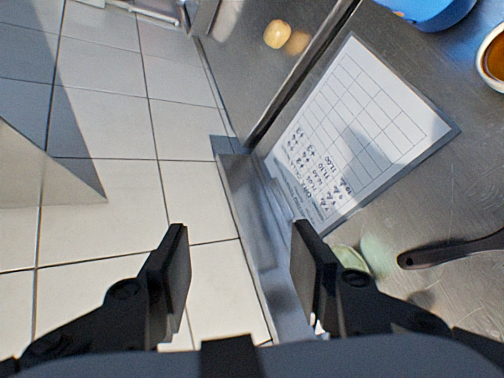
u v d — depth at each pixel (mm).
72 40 593
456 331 64
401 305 72
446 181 272
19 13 558
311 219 447
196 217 491
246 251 476
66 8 648
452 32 259
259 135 597
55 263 340
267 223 527
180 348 356
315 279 85
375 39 336
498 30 191
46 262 334
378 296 69
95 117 504
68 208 386
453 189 266
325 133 414
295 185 480
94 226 391
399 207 318
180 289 96
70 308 320
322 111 417
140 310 64
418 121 291
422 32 285
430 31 267
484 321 243
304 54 430
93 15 687
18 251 325
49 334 59
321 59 419
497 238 214
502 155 229
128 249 398
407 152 303
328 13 378
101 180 438
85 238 375
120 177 460
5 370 53
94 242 379
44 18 588
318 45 422
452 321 267
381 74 327
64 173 324
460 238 261
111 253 382
